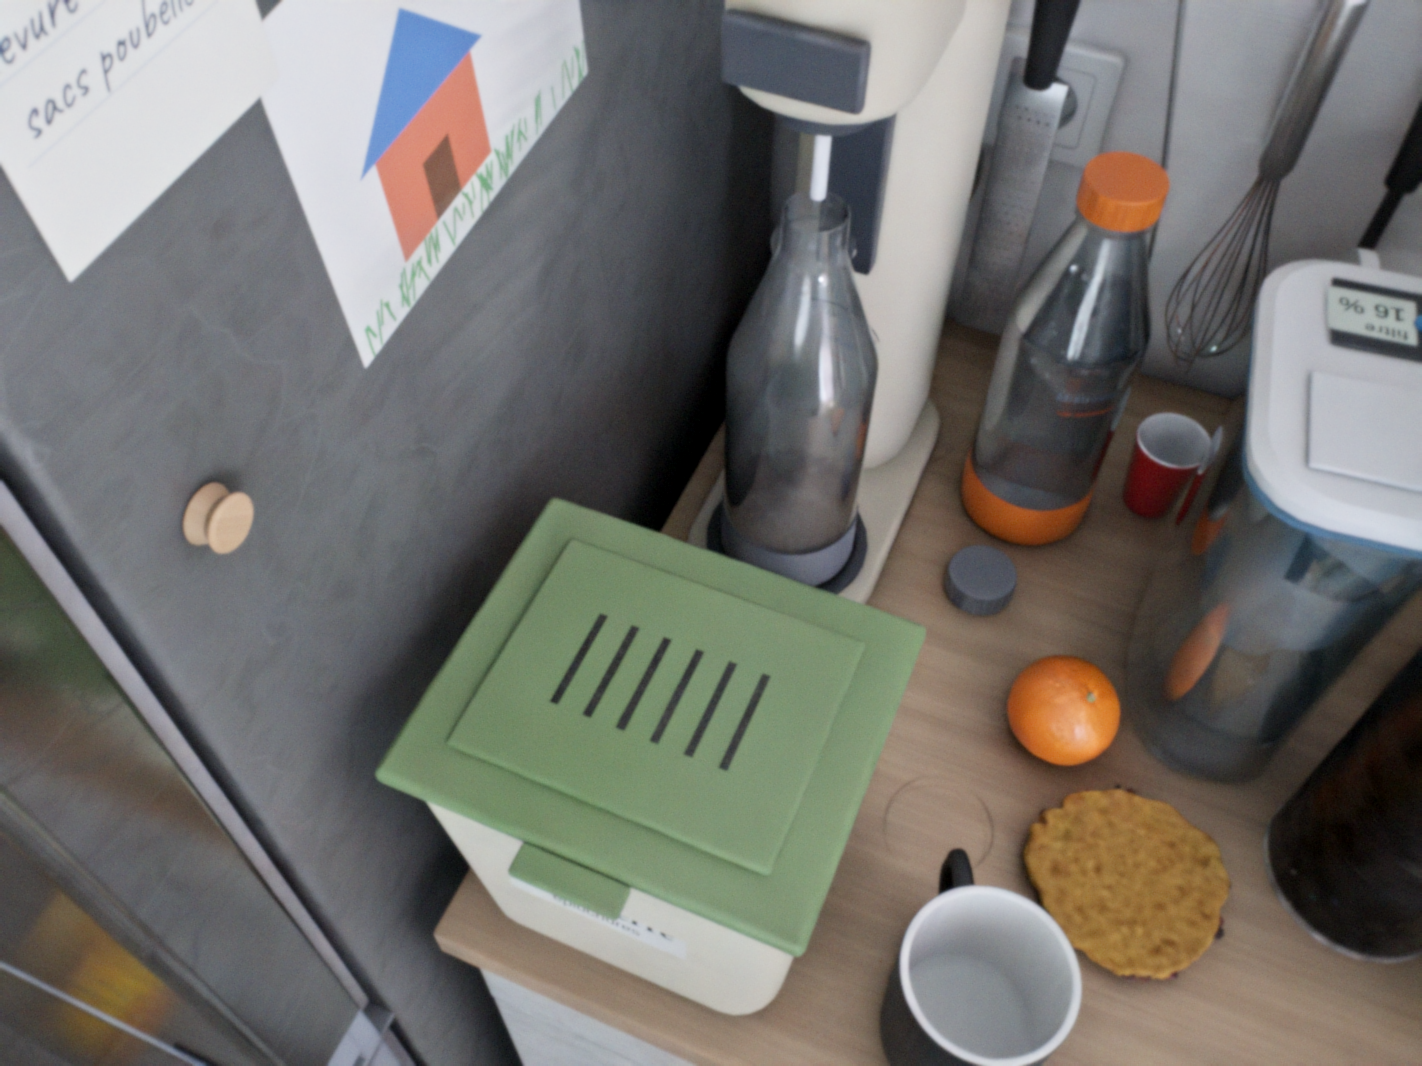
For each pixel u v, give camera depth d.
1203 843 0.686
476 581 0.638
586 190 0.610
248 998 0.553
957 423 0.893
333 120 0.407
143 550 0.389
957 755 0.736
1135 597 0.803
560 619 0.570
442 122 0.468
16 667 0.354
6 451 0.332
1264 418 0.562
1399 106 0.711
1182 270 0.847
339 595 0.512
